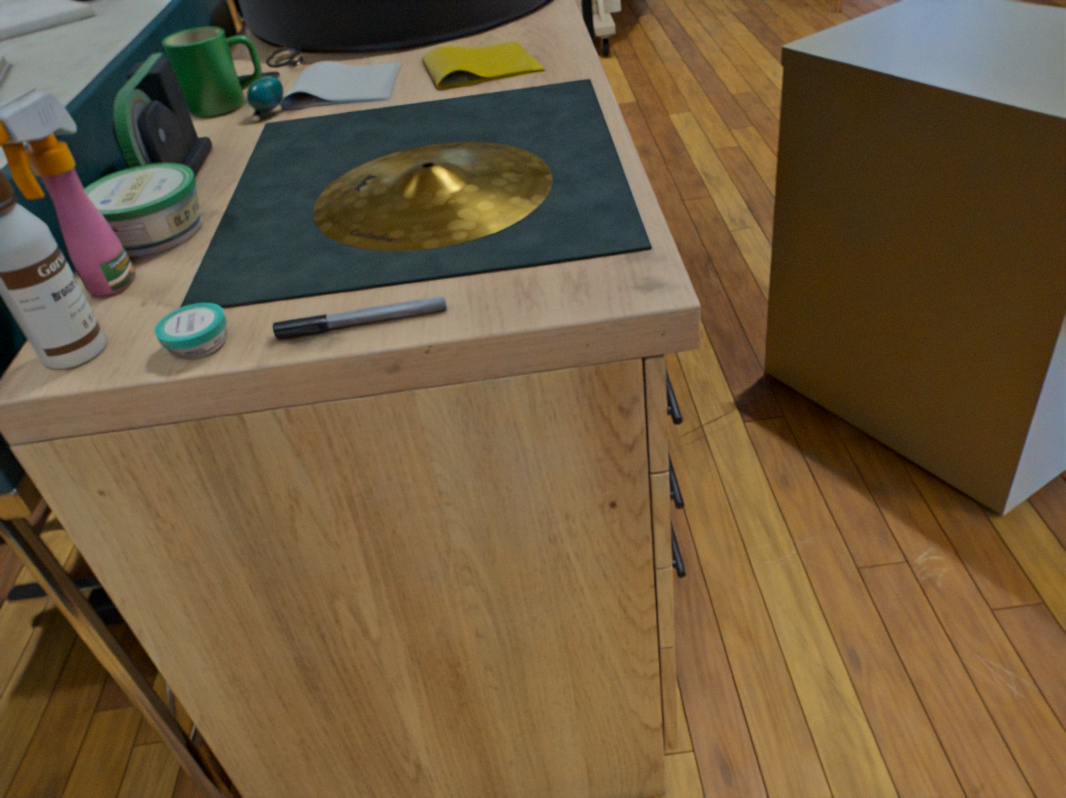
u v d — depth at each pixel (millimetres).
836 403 1713
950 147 1266
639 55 3598
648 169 2738
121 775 1297
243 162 1044
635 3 4198
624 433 777
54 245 688
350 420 740
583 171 913
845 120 1402
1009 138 1186
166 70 1007
